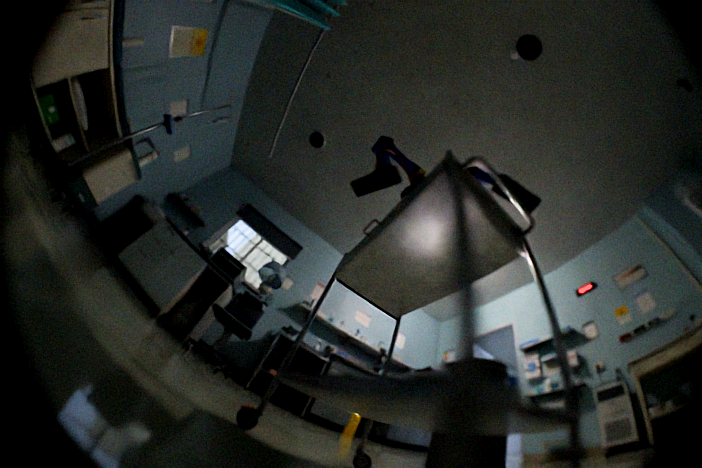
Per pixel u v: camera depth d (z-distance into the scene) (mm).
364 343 2808
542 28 1078
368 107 2226
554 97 1423
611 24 650
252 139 3004
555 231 2220
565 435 936
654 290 931
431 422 228
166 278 1513
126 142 960
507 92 1618
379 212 3057
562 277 2322
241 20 1481
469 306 173
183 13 893
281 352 2285
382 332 3333
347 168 2801
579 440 137
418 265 734
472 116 1907
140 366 270
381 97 2112
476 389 112
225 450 214
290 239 3362
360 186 777
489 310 3296
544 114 1571
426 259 705
